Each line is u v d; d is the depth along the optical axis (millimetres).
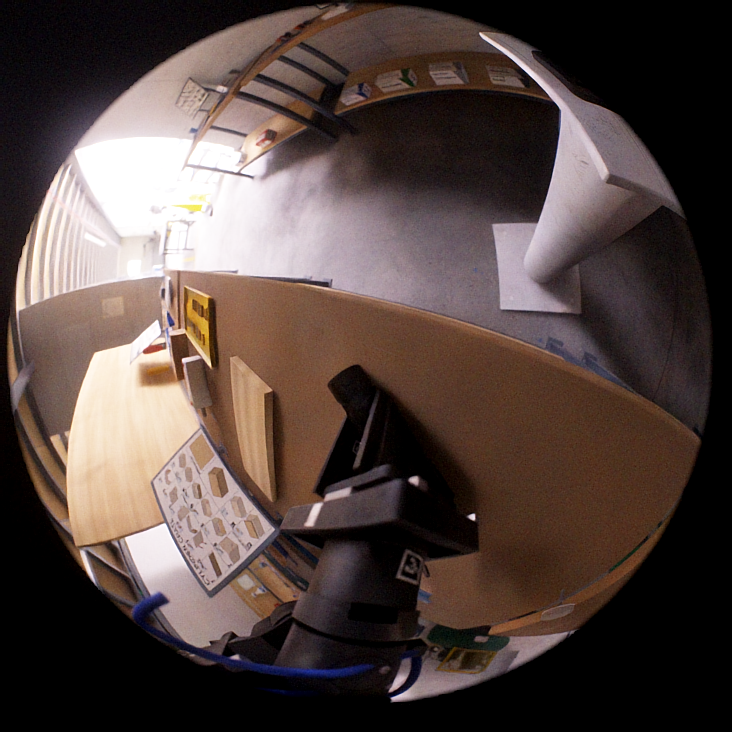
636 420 55
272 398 292
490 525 134
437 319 151
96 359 901
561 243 258
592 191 87
